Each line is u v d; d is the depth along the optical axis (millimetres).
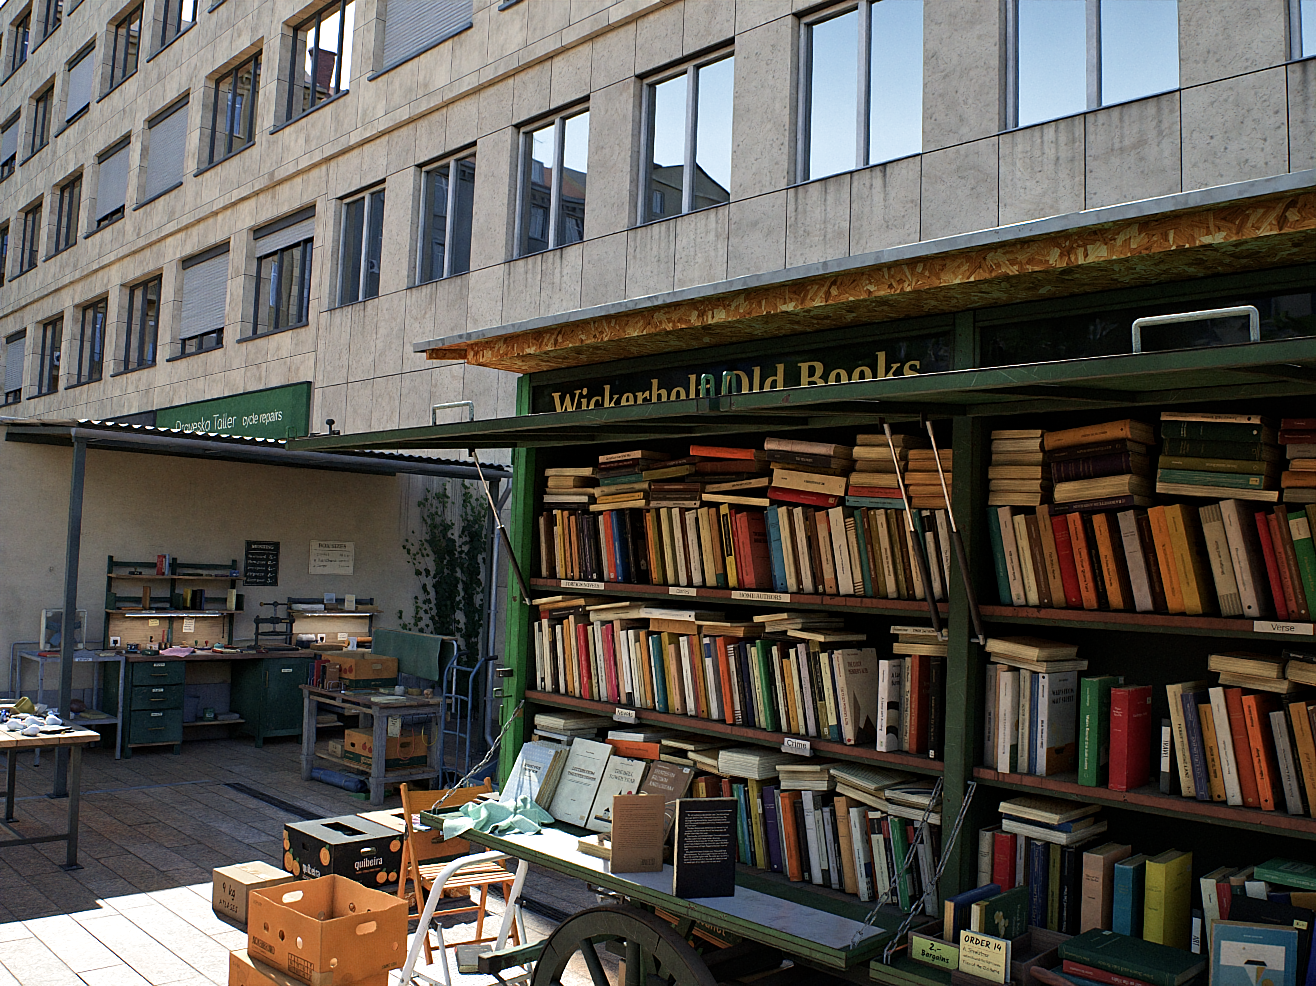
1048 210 8198
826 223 9667
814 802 2694
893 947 2131
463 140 13763
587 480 3465
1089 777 2185
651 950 3065
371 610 11397
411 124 14666
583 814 3129
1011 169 8436
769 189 10157
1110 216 1893
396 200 14791
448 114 14052
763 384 2837
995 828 2410
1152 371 1344
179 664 9545
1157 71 7838
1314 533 1959
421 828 5787
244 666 10341
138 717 9288
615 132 11731
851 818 2593
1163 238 1921
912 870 2486
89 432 7704
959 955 2069
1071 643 2549
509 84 13156
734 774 2840
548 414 2160
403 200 14663
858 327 2630
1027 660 2299
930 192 8940
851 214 9484
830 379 2688
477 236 13389
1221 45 7360
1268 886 1984
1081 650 2531
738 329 2735
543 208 12786
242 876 5464
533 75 12832
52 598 9468
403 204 14656
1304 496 1978
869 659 2723
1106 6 8140
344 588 11453
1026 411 2258
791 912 2419
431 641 8602
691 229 10830
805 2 10002
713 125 10953
